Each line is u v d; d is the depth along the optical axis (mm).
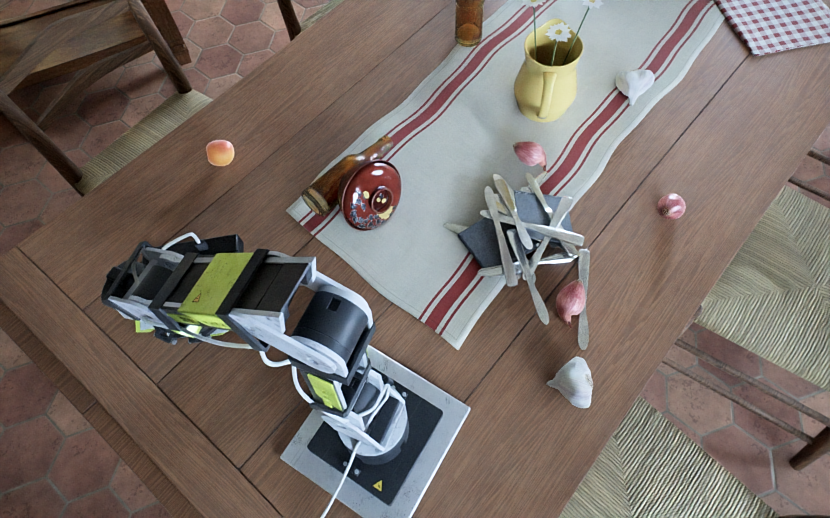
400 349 1007
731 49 1323
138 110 2277
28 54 1391
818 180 2055
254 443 941
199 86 2331
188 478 920
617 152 1197
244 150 1221
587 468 912
